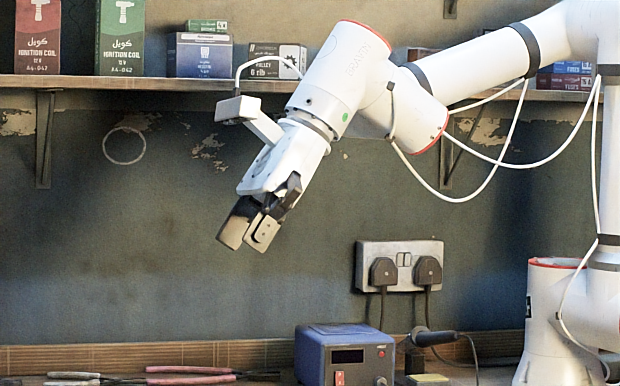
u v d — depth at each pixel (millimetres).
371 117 1561
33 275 1935
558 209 2208
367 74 1523
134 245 1981
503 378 2001
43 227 1934
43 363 1927
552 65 2030
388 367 1838
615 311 1685
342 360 1812
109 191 1962
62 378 1904
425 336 1882
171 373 1978
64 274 1950
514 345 2177
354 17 2061
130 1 1817
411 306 2136
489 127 2152
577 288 1773
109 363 1960
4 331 1928
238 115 1447
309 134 1480
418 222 2127
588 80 2054
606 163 1720
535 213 2194
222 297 2033
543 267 1832
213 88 1794
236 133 2017
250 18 2008
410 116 1558
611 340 1702
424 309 2144
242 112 1445
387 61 1551
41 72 1786
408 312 2135
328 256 2082
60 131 1930
